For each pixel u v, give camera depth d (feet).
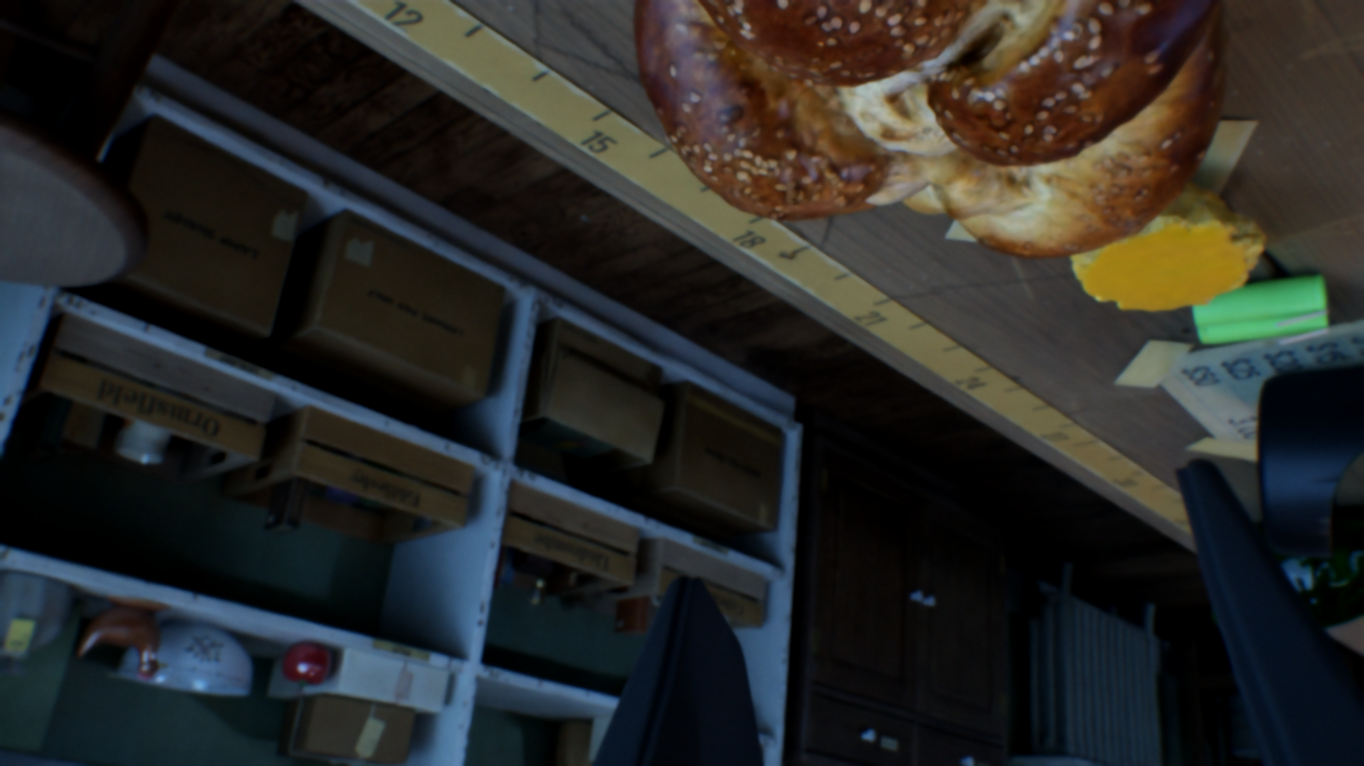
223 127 6.332
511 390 7.431
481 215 7.442
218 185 6.335
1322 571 1.976
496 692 7.317
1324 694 0.250
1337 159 1.181
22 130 3.084
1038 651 12.913
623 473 8.763
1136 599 14.210
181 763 6.569
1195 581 13.253
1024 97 0.773
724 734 0.366
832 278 1.506
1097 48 0.734
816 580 9.129
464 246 7.459
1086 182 0.965
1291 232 1.308
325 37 5.971
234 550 7.043
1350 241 1.312
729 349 8.889
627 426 8.076
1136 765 13.150
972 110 0.802
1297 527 1.508
